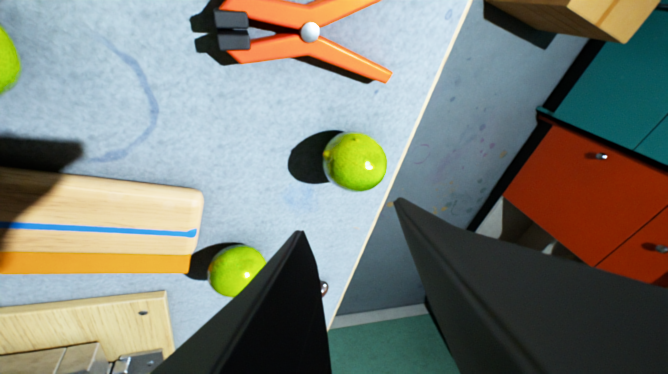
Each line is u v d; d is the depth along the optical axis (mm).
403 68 251
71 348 332
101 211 229
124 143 227
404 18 226
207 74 213
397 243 1951
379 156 243
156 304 337
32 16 170
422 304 2646
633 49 1160
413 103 276
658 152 1084
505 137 1599
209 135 242
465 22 1138
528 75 1380
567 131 1417
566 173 1414
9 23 169
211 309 391
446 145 1518
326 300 457
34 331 310
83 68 191
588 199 1328
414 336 2364
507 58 1291
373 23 222
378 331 2329
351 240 380
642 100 1129
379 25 224
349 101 257
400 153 310
